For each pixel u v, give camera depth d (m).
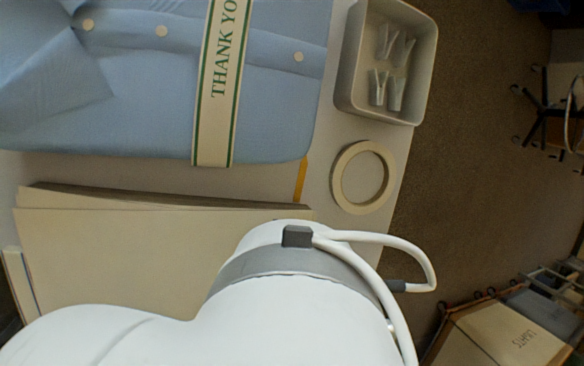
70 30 0.131
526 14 1.023
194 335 0.051
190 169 0.256
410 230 1.116
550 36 1.151
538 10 0.882
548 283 1.719
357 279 0.082
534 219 1.643
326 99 0.282
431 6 0.829
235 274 0.079
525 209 1.522
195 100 0.194
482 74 1.013
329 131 0.294
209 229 0.240
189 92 0.191
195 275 0.249
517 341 0.982
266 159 0.236
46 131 0.152
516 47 1.054
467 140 1.088
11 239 0.202
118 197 0.213
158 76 0.177
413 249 0.101
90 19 0.140
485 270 1.532
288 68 0.214
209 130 0.205
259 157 0.232
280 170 0.289
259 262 0.081
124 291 0.227
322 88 0.277
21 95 0.130
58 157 0.205
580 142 1.005
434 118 0.981
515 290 1.654
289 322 0.054
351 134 0.305
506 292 1.577
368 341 0.053
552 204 1.735
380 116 0.257
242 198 0.284
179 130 0.197
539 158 1.419
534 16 1.051
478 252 1.414
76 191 0.201
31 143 0.149
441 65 0.921
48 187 0.193
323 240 0.087
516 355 0.882
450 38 0.899
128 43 0.159
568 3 0.775
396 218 1.063
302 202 0.310
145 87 0.176
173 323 0.057
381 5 0.241
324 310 0.059
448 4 0.850
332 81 0.278
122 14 0.150
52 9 0.126
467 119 1.051
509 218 1.455
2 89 0.119
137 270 0.227
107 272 0.216
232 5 0.178
